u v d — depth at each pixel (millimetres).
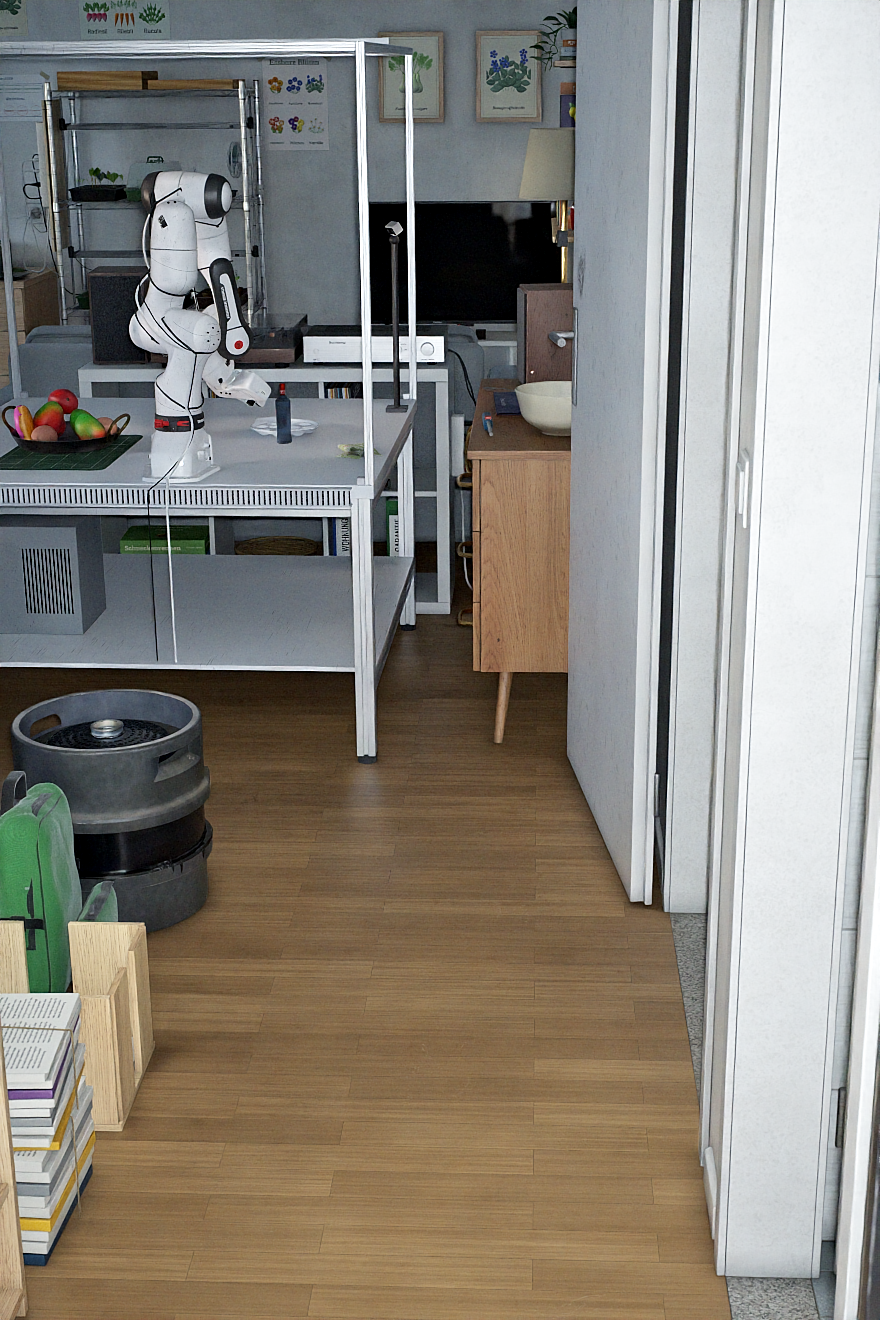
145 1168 2834
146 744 3496
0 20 8404
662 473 3417
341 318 8748
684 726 3552
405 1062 3130
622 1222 2689
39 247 8719
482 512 4401
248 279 8253
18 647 4638
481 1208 2726
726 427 3365
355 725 4750
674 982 3396
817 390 2174
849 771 2322
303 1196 2759
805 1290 2536
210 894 3779
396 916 3672
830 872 2367
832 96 2070
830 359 2162
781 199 2108
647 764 3613
